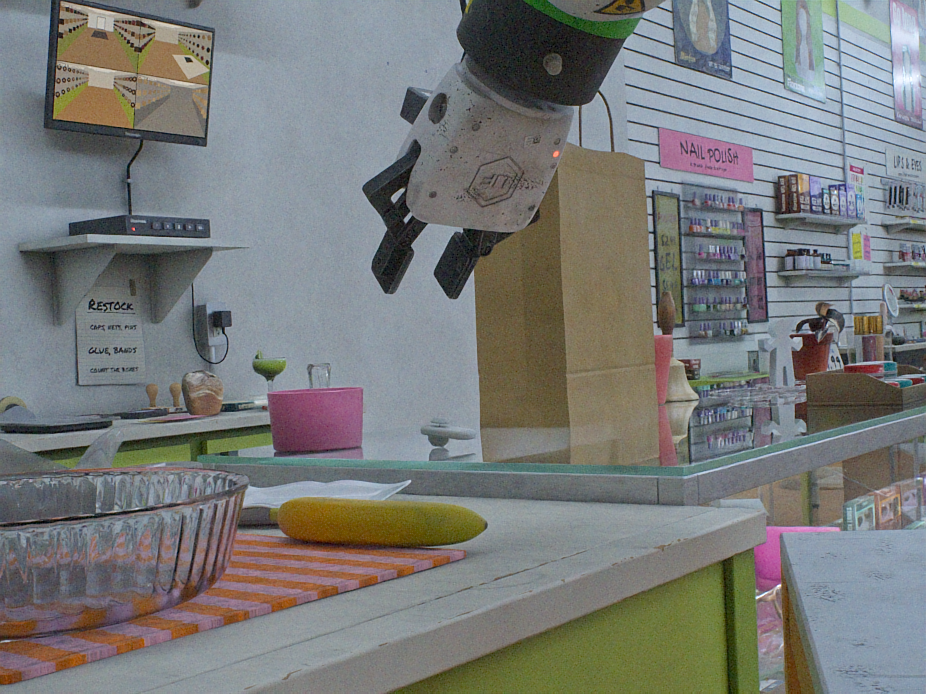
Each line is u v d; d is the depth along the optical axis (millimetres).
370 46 4055
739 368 6223
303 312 3771
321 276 3838
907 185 8163
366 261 4007
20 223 3003
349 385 3924
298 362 3747
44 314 3049
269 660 580
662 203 5617
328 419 1308
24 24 3027
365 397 3983
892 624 502
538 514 1002
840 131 7474
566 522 954
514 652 726
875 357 2592
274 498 1118
